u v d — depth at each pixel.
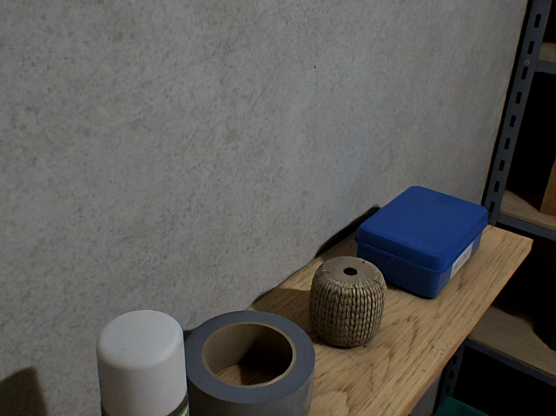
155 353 0.331
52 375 0.438
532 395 1.767
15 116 0.348
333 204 0.722
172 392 0.347
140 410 0.339
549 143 1.546
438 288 0.651
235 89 0.502
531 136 1.503
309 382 0.480
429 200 0.743
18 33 0.333
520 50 1.168
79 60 0.371
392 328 0.608
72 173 0.394
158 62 0.423
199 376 0.470
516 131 1.194
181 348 0.346
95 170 0.409
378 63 0.698
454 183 1.099
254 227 0.595
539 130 1.554
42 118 0.363
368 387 0.532
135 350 0.333
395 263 0.662
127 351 0.332
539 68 1.127
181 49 0.437
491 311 1.541
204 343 0.505
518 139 1.399
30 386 0.425
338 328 0.560
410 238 0.655
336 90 0.639
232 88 0.498
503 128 1.209
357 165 0.741
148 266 0.485
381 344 0.585
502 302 1.579
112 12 0.379
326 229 0.729
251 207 0.579
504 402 1.762
